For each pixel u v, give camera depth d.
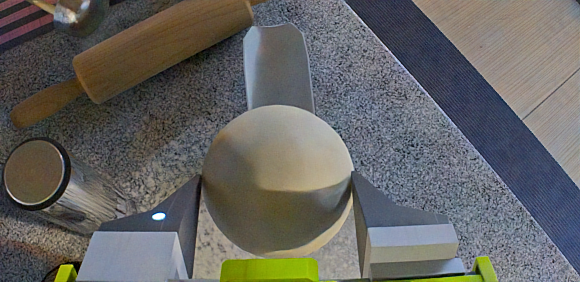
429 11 1.626
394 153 0.509
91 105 0.517
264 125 0.256
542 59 1.580
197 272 0.462
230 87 0.528
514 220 0.488
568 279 0.467
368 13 1.610
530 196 1.416
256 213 0.243
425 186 0.498
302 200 0.242
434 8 1.630
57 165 0.322
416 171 0.503
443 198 0.494
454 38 1.593
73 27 0.494
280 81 0.513
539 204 1.409
